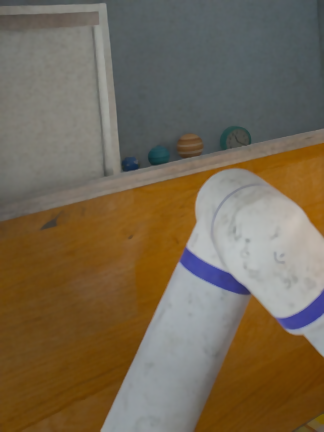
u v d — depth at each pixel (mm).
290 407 1846
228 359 1710
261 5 2700
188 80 2476
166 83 2415
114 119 1587
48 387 1425
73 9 1518
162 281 1582
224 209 1036
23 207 1353
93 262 1473
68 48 1552
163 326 1082
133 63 2328
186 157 2351
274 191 1047
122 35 2299
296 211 991
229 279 1078
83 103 1577
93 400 1487
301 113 2857
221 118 2579
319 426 1862
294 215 981
